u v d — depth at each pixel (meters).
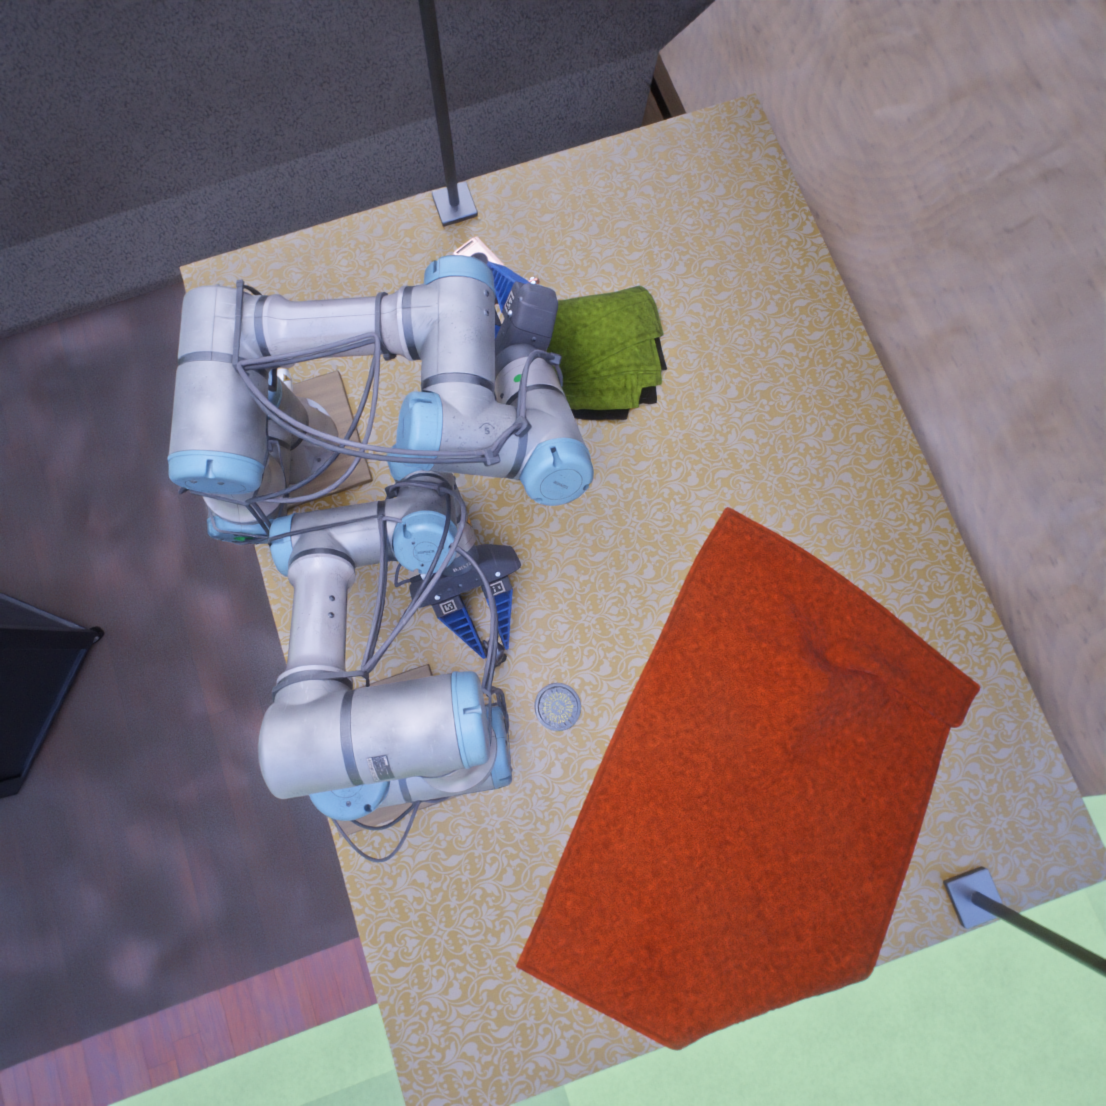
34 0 1.518
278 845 1.658
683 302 1.017
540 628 0.931
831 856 0.871
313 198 1.874
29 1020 1.592
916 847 0.877
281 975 1.606
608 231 1.039
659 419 0.984
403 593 0.941
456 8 1.709
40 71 1.589
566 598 0.938
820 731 0.889
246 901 1.636
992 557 1.167
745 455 0.973
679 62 1.440
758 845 0.874
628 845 0.876
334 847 1.656
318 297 1.023
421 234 1.041
